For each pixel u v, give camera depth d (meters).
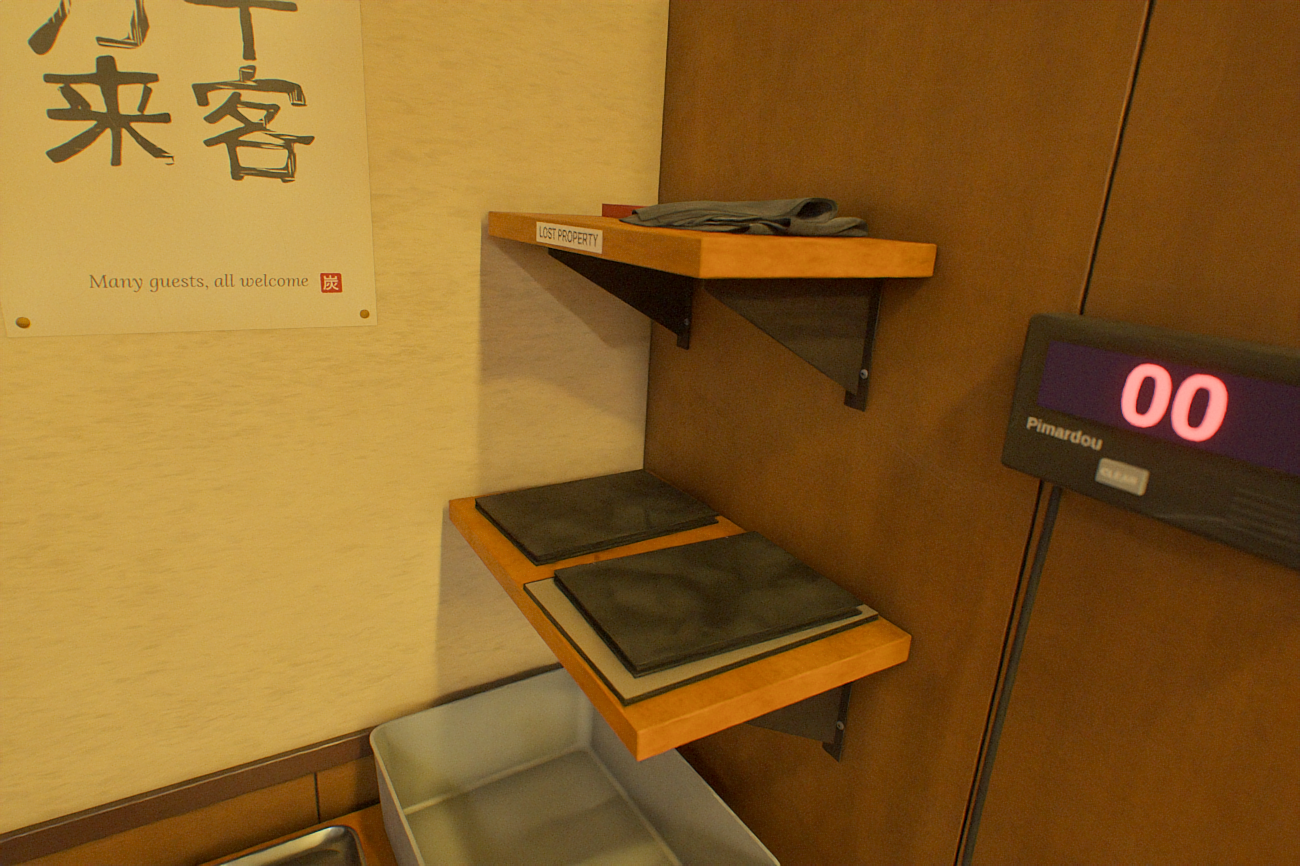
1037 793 0.552
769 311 0.581
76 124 0.615
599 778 0.984
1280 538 0.377
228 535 0.767
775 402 0.760
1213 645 0.442
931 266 0.575
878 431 0.646
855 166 0.637
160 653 0.767
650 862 0.863
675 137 0.861
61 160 0.617
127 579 0.732
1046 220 0.500
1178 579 0.454
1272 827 0.426
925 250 0.567
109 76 0.617
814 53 0.663
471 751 0.946
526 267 0.848
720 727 0.542
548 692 0.990
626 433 0.982
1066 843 0.537
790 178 0.706
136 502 0.717
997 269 0.534
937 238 0.574
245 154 0.680
